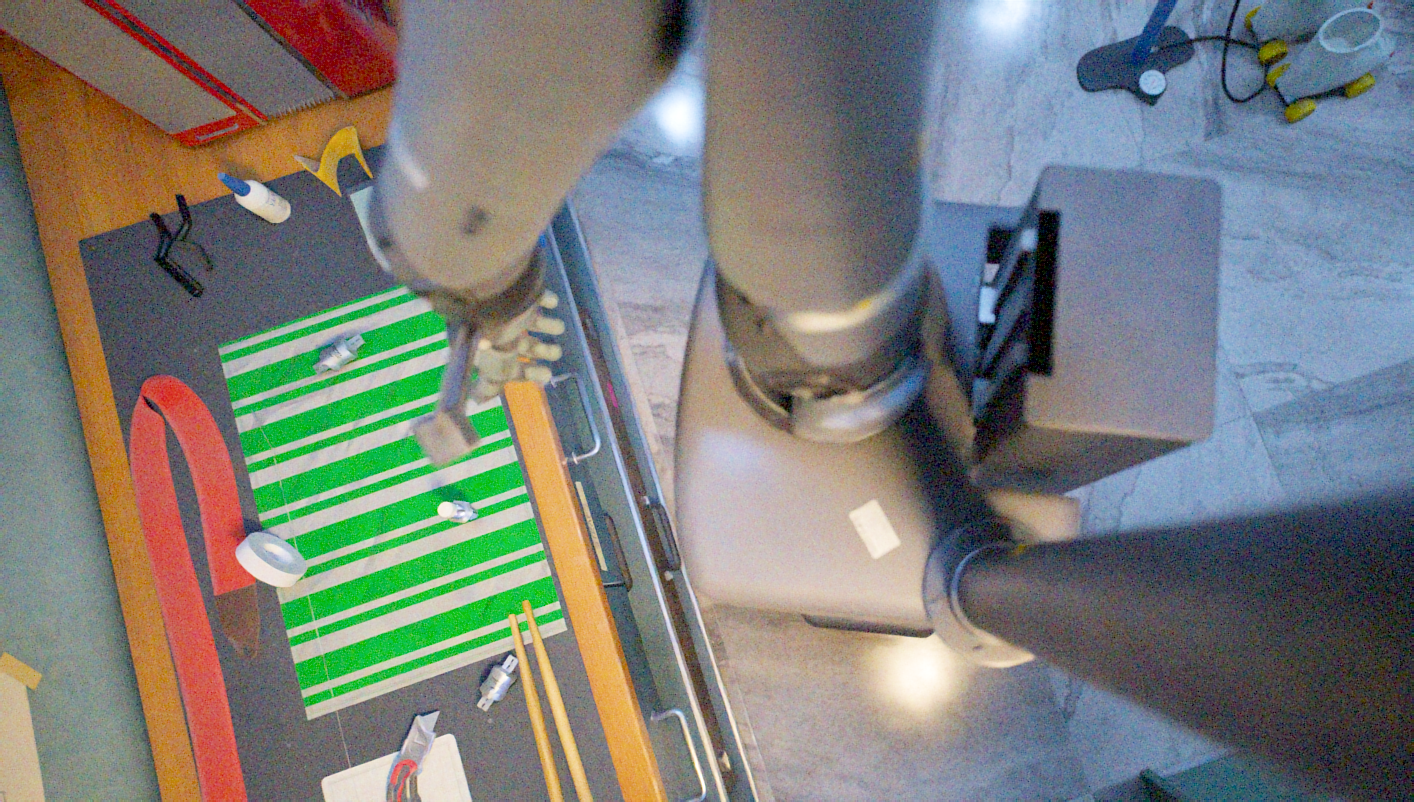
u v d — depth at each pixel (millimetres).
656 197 1992
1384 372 1905
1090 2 2050
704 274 601
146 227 1145
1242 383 1906
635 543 1505
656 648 1478
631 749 1040
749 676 1828
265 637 1063
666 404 1919
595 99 222
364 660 1056
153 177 1160
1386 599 102
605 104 225
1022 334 475
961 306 592
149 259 1139
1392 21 2031
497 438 1095
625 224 1984
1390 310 1926
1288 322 1926
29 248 1139
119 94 1028
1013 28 2043
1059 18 2045
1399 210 1961
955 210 604
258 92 1105
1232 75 2017
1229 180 1978
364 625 1062
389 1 1194
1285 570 130
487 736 1041
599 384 1570
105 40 953
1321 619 115
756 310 441
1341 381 1904
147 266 1137
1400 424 1887
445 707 1047
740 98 210
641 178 2000
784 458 578
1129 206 459
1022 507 570
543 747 1024
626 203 1991
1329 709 112
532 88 217
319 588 1070
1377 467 1874
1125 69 2008
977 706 1812
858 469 576
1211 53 2026
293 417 1103
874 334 410
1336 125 1994
